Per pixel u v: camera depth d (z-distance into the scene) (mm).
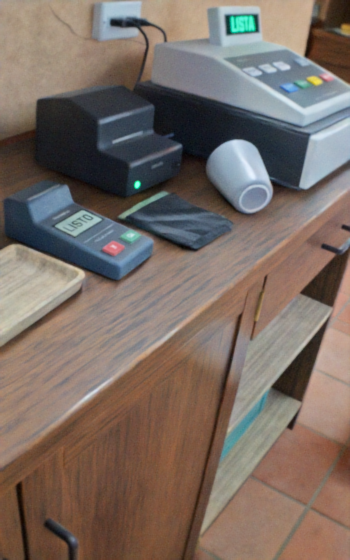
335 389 1884
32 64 949
